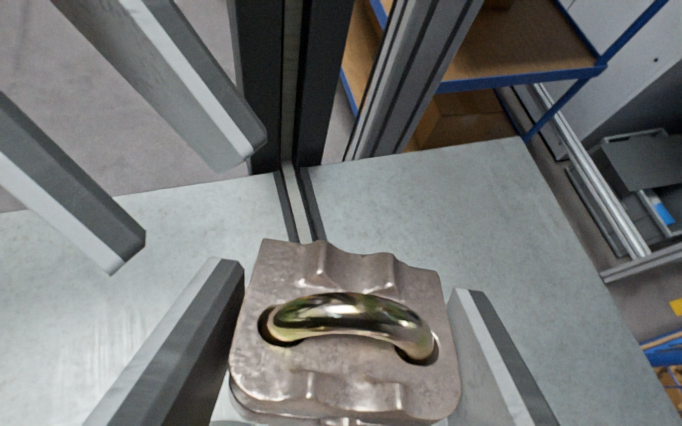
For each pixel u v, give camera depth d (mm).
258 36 252
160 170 1246
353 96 1266
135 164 1241
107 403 51
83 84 1348
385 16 919
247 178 383
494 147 457
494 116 1109
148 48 65
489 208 415
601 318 377
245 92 294
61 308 302
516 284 378
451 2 370
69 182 56
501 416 61
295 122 368
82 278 315
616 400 342
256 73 280
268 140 358
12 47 1370
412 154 431
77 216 57
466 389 76
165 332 65
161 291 320
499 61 925
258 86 292
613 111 1277
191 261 336
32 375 279
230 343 85
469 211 409
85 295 309
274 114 327
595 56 996
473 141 1218
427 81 486
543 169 1526
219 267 86
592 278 396
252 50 261
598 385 346
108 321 303
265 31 250
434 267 372
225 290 79
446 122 1086
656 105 1310
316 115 344
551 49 982
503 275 381
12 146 52
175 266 332
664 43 1100
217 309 74
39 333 292
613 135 1453
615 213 1200
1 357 281
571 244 411
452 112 1068
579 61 979
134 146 1270
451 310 91
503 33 979
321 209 381
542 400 61
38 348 287
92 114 1299
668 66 1099
